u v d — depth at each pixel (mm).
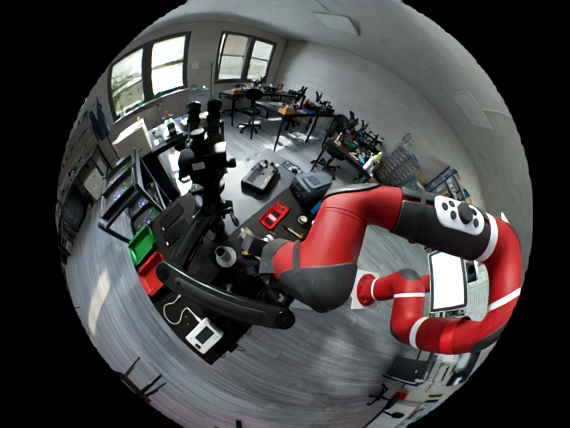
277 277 182
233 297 164
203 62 819
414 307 219
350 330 988
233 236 476
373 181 2443
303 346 804
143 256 251
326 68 1687
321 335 905
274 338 792
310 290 123
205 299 144
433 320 111
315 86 2230
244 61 1384
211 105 210
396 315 256
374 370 644
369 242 1710
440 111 798
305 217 613
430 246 110
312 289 122
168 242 348
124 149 236
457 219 70
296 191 638
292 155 2092
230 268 414
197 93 1256
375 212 152
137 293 433
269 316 166
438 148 1364
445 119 828
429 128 1277
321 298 116
